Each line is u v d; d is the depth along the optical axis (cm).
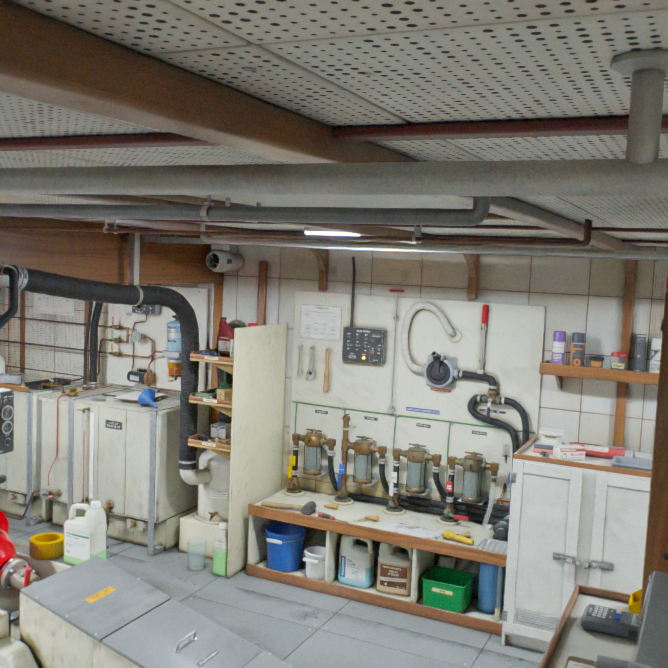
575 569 366.0
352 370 470.4
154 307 520.9
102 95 51.3
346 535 440.8
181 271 466.5
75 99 51.3
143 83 54.6
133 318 535.6
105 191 70.0
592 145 87.1
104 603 318.5
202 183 65.0
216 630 321.1
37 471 518.3
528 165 53.8
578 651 199.6
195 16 46.6
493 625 395.1
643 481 349.9
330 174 60.0
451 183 56.1
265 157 109.9
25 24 45.2
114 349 544.3
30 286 349.1
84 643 300.2
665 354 132.7
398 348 457.1
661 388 133.3
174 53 55.1
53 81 47.5
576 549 364.4
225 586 439.1
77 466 499.8
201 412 508.2
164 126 61.5
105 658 296.1
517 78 58.1
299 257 482.4
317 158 79.6
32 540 371.5
